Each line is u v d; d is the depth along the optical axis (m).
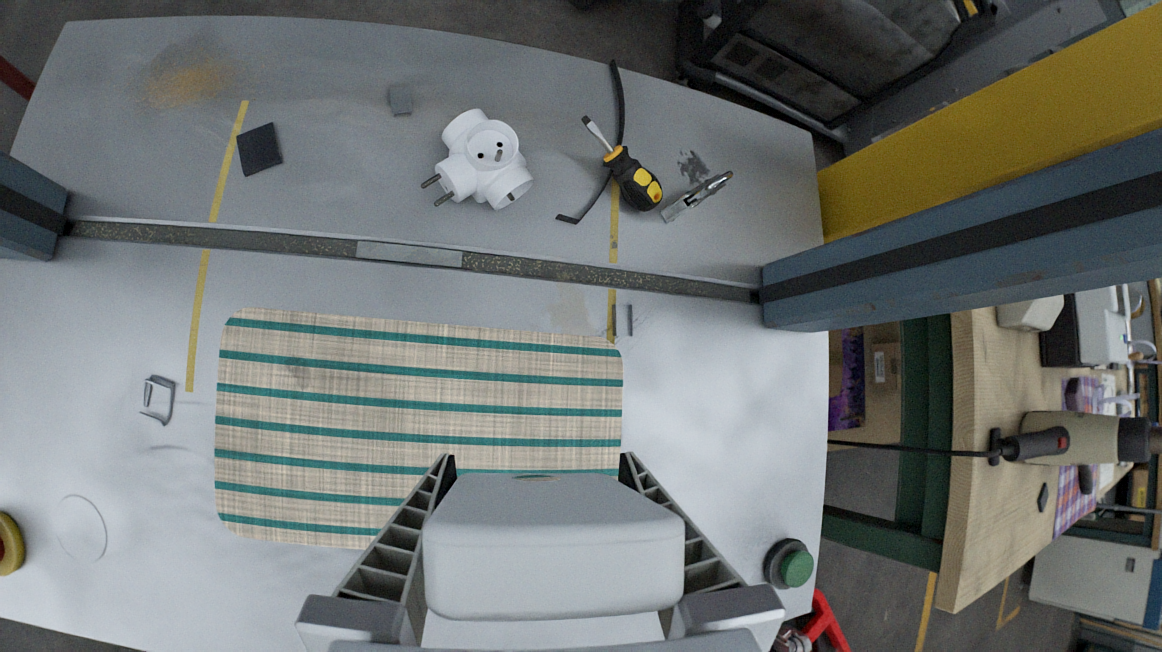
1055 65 0.264
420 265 0.367
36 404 0.227
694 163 0.469
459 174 0.344
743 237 0.478
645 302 0.429
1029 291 0.232
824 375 0.496
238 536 0.285
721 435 0.439
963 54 1.059
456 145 0.348
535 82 0.420
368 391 0.338
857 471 1.546
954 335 0.504
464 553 0.089
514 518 0.101
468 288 0.376
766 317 0.462
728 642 0.080
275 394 0.311
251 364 0.307
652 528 0.098
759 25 1.122
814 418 0.483
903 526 0.592
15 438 0.214
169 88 0.296
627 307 0.420
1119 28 0.199
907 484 0.621
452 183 0.343
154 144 0.290
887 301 0.320
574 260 0.411
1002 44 0.936
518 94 0.412
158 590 0.249
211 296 0.302
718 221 0.469
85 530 0.231
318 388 0.324
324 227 0.341
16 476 0.209
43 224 0.225
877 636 1.526
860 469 1.553
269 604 0.284
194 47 0.306
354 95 0.359
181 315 0.291
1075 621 2.550
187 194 0.300
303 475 0.311
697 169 0.469
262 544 0.292
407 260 0.363
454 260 0.376
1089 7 0.665
